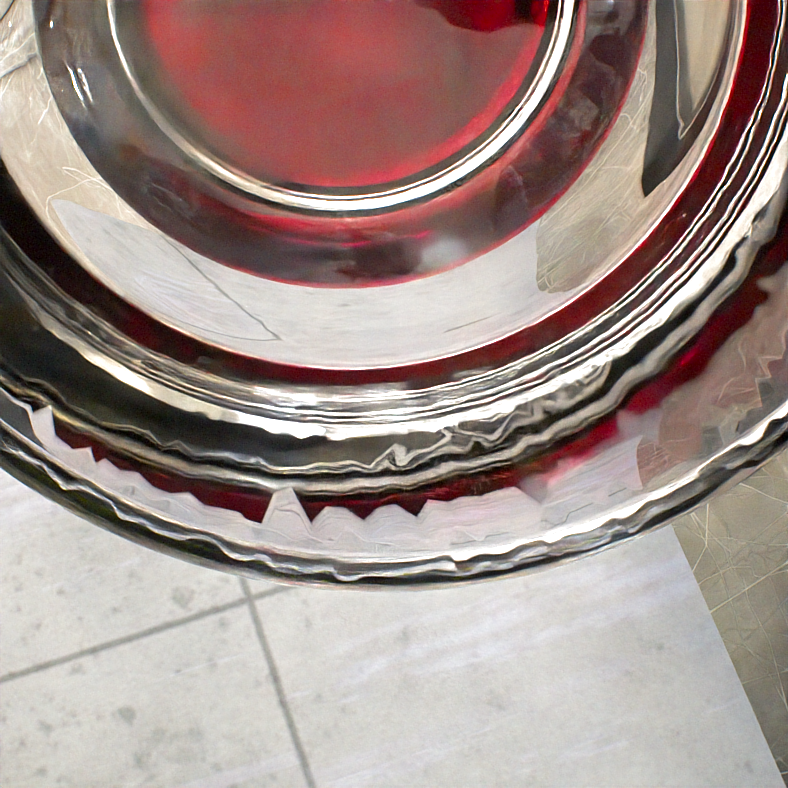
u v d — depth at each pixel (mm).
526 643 314
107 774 306
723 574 320
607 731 306
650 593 317
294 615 318
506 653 313
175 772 306
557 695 309
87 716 311
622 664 311
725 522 325
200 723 310
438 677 312
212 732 309
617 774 302
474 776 304
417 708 310
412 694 311
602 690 309
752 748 303
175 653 316
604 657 312
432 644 315
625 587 318
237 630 318
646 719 307
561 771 303
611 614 316
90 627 319
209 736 309
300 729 309
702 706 307
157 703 312
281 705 311
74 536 327
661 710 307
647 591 317
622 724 306
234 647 316
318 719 309
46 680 315
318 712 310
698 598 316
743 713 306
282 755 307
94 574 324
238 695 312
